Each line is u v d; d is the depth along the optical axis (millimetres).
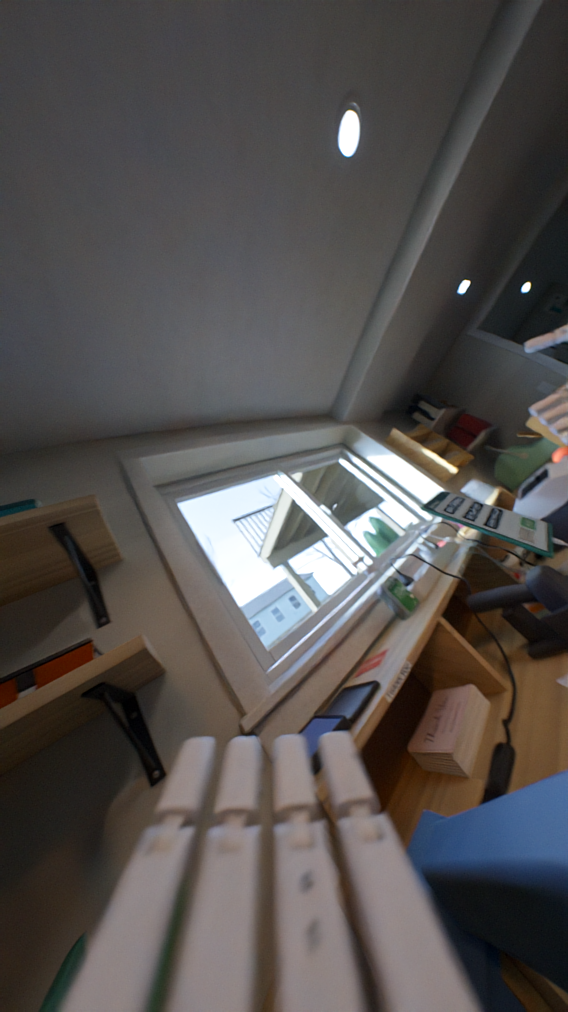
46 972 188
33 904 203
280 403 1206
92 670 221
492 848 88
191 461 890
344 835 54
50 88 316
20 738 207
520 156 803
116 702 318
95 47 318
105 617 416
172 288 611
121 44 326
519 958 86
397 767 340
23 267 413
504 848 83
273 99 442
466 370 1941
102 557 462
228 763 78
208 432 982
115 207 433
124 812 261
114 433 795
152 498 634
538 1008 101
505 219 1191
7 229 369
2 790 242
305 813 62
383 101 546
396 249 939
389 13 465
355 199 698
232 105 418
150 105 367
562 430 227
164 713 348
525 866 72
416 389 2154
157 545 547
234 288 707
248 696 383
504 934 87
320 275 840
